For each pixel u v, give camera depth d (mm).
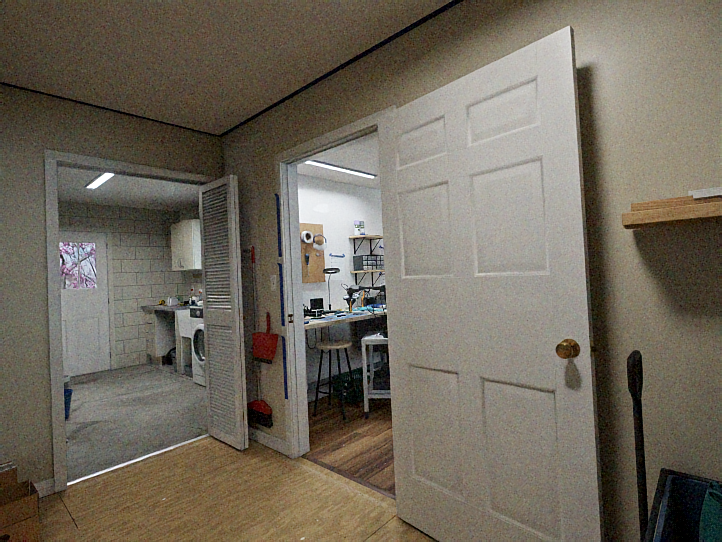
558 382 1316
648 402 1282
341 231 4215
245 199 2971
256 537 1818
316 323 3041
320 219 3996
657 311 1263
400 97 1956
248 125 2927
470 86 1549
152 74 2194
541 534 1376
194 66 2134
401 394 1870
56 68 2082
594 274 1384
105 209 5657
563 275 1297
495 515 1506
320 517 1948
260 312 2853
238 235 2797
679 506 1185
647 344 1282
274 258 2722
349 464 2481
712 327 1171
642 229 1287
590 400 1242
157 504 2127
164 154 2872
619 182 1329
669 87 1232
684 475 1188
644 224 1133
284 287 2622
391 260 1902
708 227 1174
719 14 1148
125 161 2675
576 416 1274
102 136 2579
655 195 1261
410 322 1817
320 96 2368
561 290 1303
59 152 2387
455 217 1616
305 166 3667
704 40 1173
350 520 1913
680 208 1051
